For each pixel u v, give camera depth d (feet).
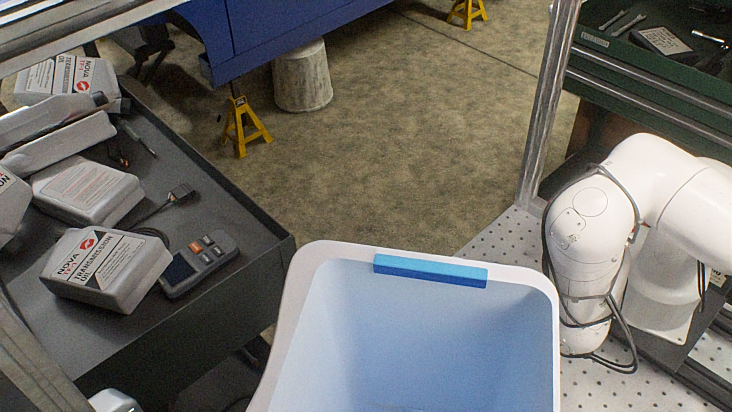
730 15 5.353
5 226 3.672
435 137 8.812
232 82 8.041
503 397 2.375
